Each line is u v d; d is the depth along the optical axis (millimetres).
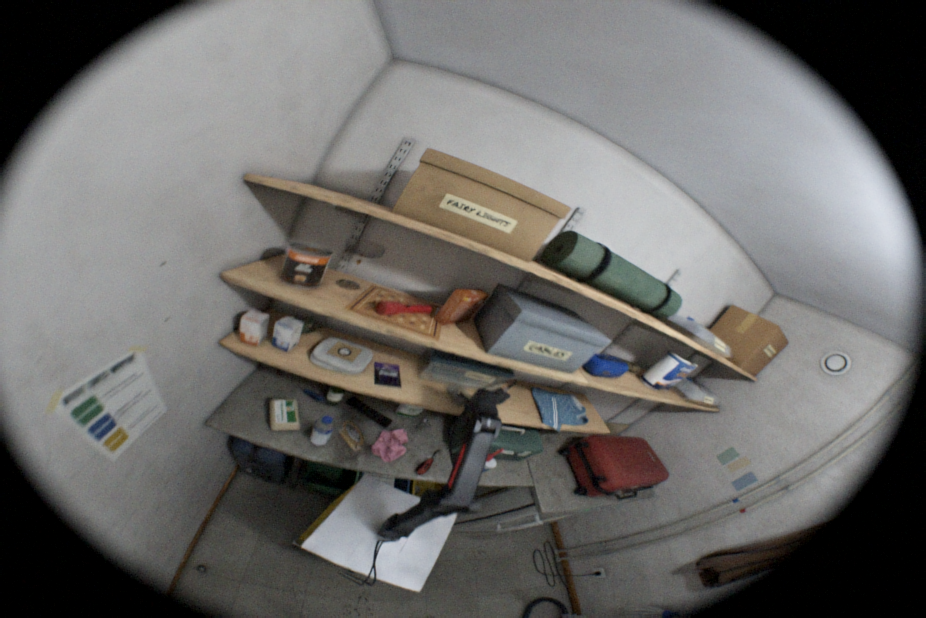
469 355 608
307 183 627
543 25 202
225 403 720
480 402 576
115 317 240
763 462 531
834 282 389
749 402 778
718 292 857
